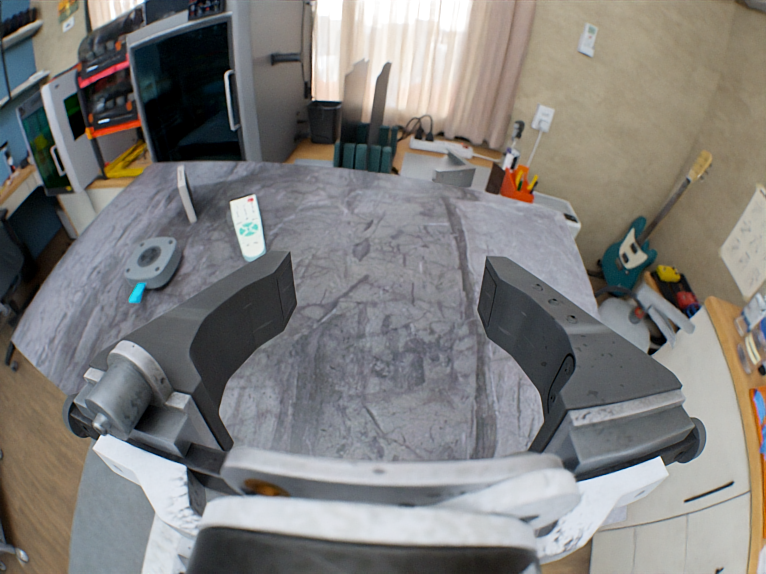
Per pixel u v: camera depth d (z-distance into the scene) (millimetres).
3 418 622
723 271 790
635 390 55
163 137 883
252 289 101
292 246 561
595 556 628
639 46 703
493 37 859
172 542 381
